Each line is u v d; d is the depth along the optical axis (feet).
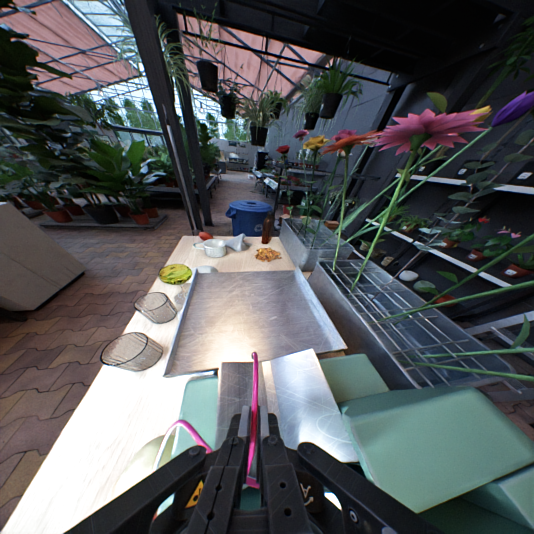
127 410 0.882
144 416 0.869
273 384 0.701
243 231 7.310
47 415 2.521
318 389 0.605
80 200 11.449
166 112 3.935
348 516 0.192
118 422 0.841
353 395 0.702
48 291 4.137
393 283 1.510
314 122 6.756
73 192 7.101
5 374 2.894
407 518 0.175
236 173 41.685
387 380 0.899
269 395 0.667
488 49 3.948
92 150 6.066
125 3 2.840
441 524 0.293
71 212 8.379
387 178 7.555
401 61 5.889
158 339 1.225
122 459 0.744
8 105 4.873
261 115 4.560
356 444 0.325
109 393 0.935
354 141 0.827
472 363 1.017
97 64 27.365
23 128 4.890
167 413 0.888
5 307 3.605
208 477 0.204
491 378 0.811
